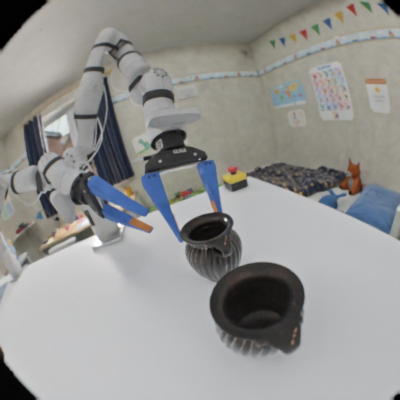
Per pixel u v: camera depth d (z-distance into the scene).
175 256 0.356
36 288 0.282
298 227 0.336
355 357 0.077
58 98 1.082
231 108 1.929
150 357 0.148
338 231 0.280
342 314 0.139
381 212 0.614
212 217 0.282
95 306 0.240
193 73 1.617
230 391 0.097
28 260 0.923
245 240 0.350
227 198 0.573
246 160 2.233
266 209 0.442
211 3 0.660
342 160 1.351
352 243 0.237
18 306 0.181
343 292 0.167
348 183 1.157
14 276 0.315
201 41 1.399
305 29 0.814
